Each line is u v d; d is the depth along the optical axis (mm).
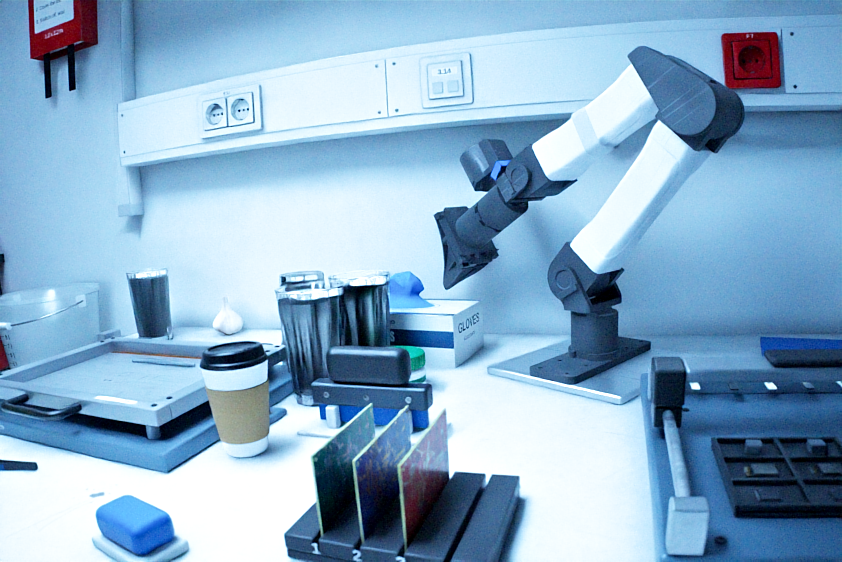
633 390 635
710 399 535
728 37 725
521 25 889
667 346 832
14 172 1313
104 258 1247
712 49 742
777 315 842
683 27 751
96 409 552
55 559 357
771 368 424
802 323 831
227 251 1132
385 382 571
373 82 905
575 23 863
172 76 1108
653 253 890
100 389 649
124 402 545
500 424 594
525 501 435
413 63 880
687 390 555
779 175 807
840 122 763
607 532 380
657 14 822
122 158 1093
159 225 1178
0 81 1284
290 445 568
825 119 770
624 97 636
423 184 986
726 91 572
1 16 1251
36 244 1323
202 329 1157
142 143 1068
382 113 909
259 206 1092
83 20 1111
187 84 1100
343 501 402
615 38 782
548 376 692
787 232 817
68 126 1224
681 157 592
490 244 909
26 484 471
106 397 562
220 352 530
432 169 977
